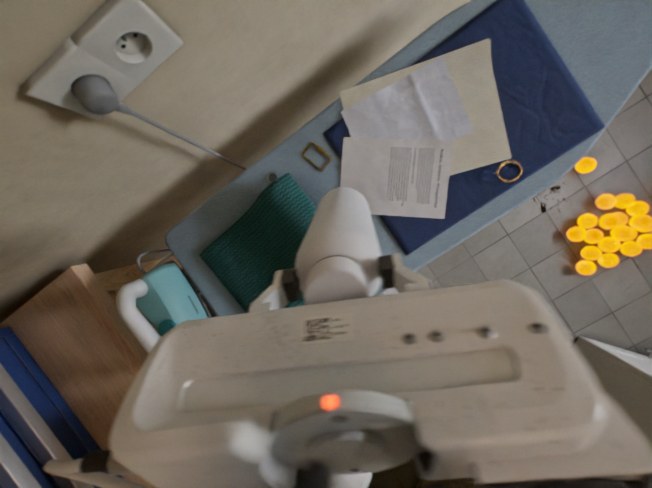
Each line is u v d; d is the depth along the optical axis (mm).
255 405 117
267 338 141
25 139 348
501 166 520
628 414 1084
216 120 555
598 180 1306
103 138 422
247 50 443
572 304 1380
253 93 551
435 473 106
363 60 712
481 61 511
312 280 177
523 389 102
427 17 719
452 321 130
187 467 100
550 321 122
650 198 1291
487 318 128
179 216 879
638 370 1093
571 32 496
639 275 1333
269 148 841
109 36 293
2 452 543
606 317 1370
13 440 587
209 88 465
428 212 553
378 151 548
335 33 543
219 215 602
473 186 539
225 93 501
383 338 129
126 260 935
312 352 130
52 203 478
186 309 599
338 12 495
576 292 1372
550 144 517
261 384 124
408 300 145
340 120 551
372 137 547
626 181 1294
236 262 591
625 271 1338
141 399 120
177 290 599
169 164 590
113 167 492
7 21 244
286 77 572
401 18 644
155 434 103
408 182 550
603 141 1285
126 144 462
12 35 254
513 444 92
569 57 500
